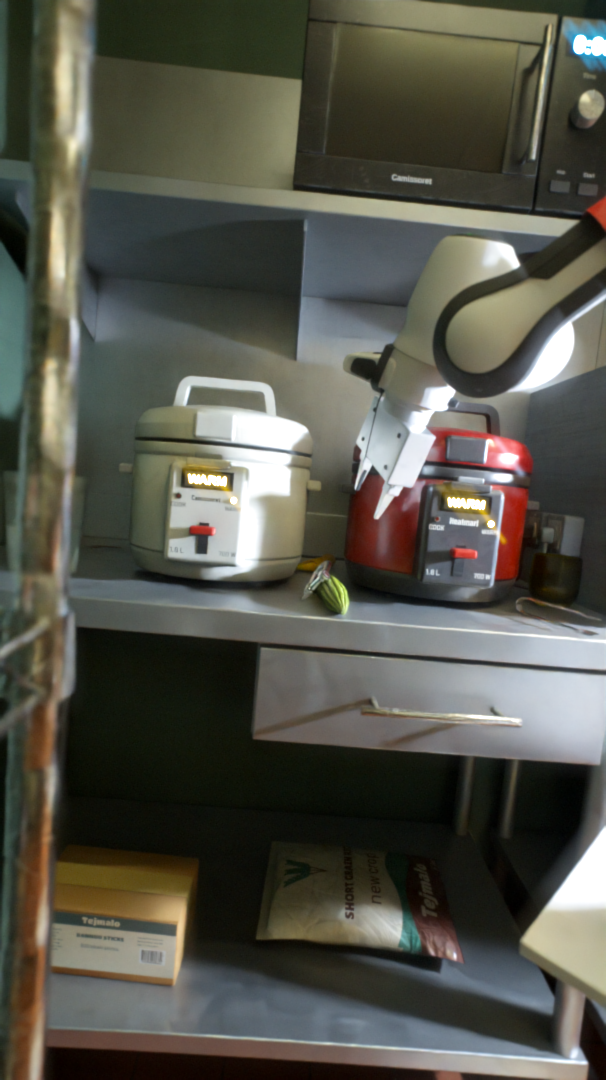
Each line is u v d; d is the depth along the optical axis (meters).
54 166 0.253
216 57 1.220
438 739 0.750
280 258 1.068
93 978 0.886
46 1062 0.970
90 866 0.972
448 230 0.894
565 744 0.755
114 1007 0.842
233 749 1.389
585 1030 1.125
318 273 1.128
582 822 0.815
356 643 0.730
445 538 0.803
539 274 0.470
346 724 0.745
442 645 0.733
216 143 1.237
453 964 0.977
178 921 0.875
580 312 0.474
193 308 1.273
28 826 0.286
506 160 0.880
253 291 1.272
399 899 1.021
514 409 1.314
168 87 1.223
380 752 1.398
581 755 0.757
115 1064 0.976
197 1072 0.975
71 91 0.252
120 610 0.718
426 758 1.402
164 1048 0.813
